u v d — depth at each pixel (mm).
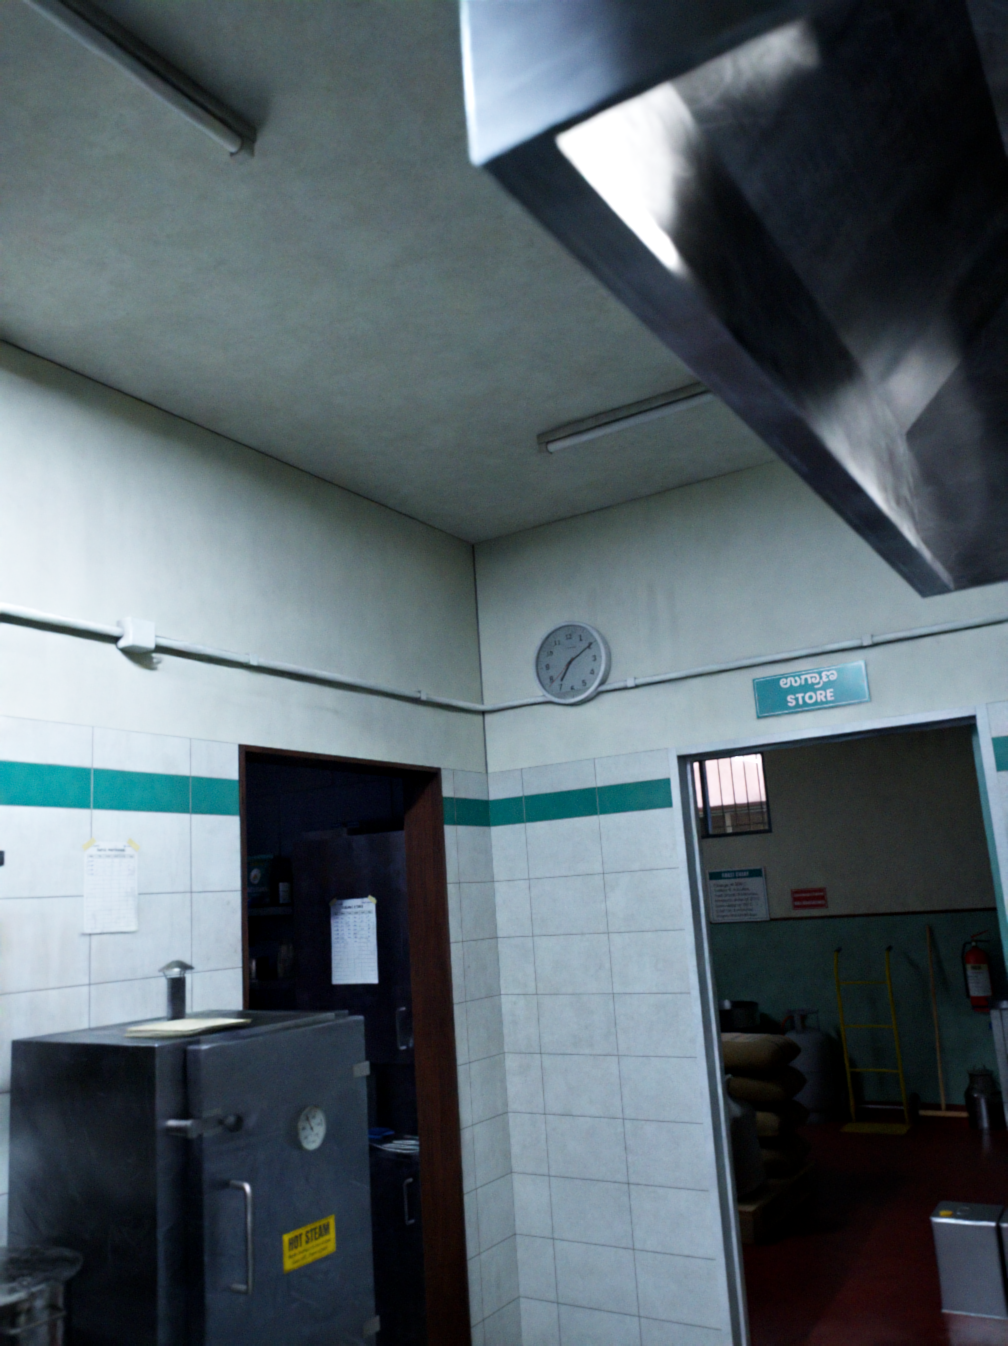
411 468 3383
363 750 3378
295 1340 2040
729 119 921
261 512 3157
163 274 2280
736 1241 3299
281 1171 2081
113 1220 1942
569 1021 3631
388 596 3624
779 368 999
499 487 3584
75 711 2503
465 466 3394
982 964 6915
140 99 1787
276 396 2854
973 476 1499
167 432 2892
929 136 1133
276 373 2732
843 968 7546
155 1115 1920
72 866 2423
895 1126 6919
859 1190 5581
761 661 3407
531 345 2675
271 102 1813
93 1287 1948
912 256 1263
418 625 3745
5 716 2343
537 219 617
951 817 7292
